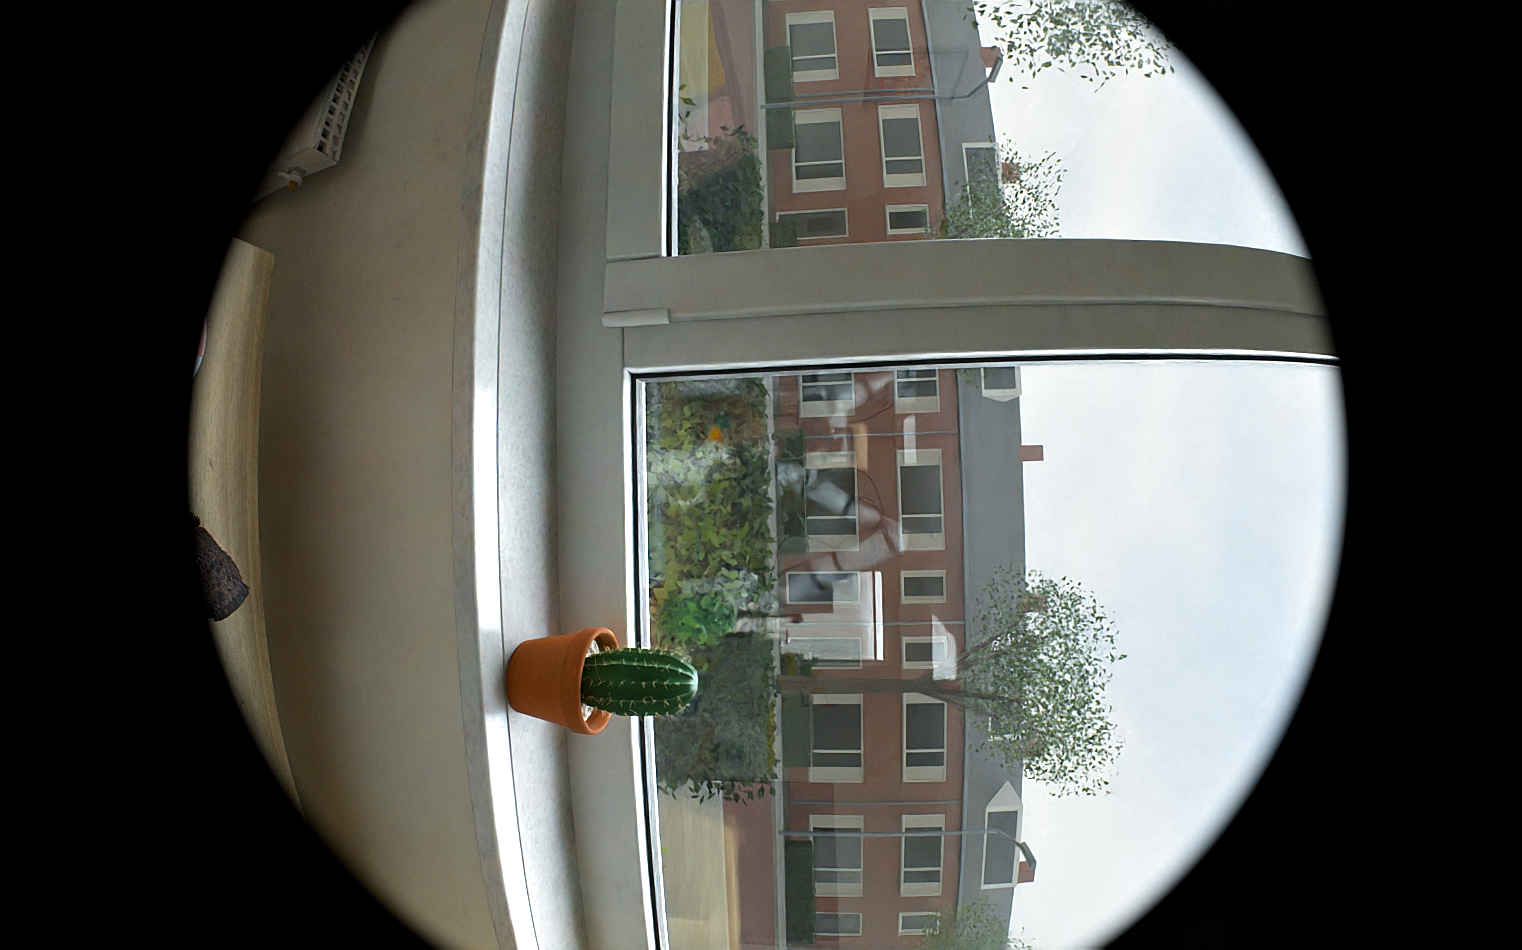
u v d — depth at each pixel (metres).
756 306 0.479
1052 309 0.473
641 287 0.491
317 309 0.444
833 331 0.493
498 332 0.422
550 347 0.508
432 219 0.433
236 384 0.330
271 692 0.343
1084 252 0.450
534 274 0.477
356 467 0.433
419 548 0.423
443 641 0.418
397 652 0.423
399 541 0.426
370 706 0.425
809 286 0.475
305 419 0.441
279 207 0.458
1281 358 0.468
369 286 0.438
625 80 0.501
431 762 0.417
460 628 0.380
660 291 0.489
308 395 0.442
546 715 0.402
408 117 0.442
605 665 0.414
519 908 0.386
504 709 0.405
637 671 0.411
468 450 0.384
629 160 0.497
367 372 0.435
